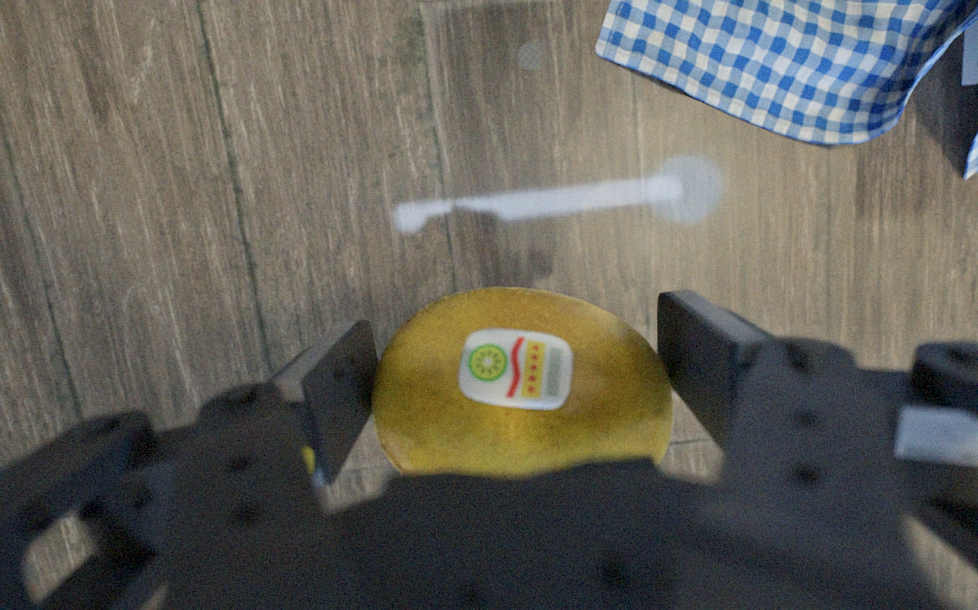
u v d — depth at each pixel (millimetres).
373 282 229
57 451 62
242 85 211
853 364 62
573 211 229
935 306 247
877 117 225
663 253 235
